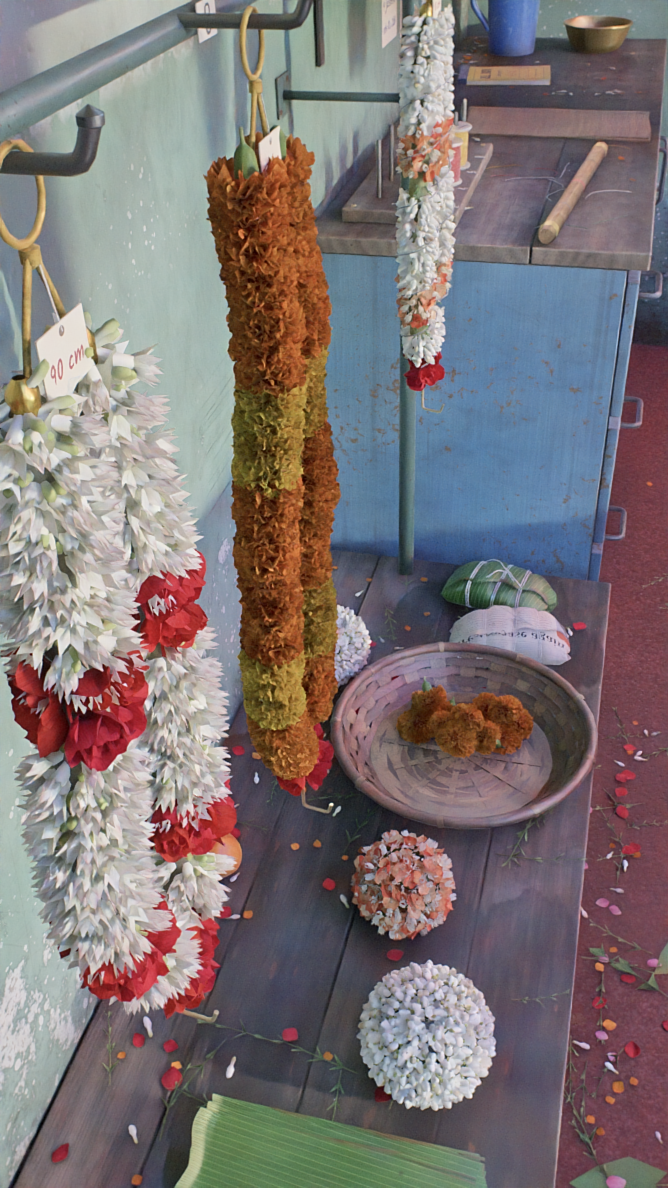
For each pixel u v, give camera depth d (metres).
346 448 1.776
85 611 0.499
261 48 0.679
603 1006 1.465
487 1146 1.052
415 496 1.796
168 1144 1.064
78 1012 1.150
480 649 1.560
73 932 0.597
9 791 0.945
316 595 0.942
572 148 1.897
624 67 2.387
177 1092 1.105
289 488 0.797
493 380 1.642
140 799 0.569
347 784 1.435
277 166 0.672
